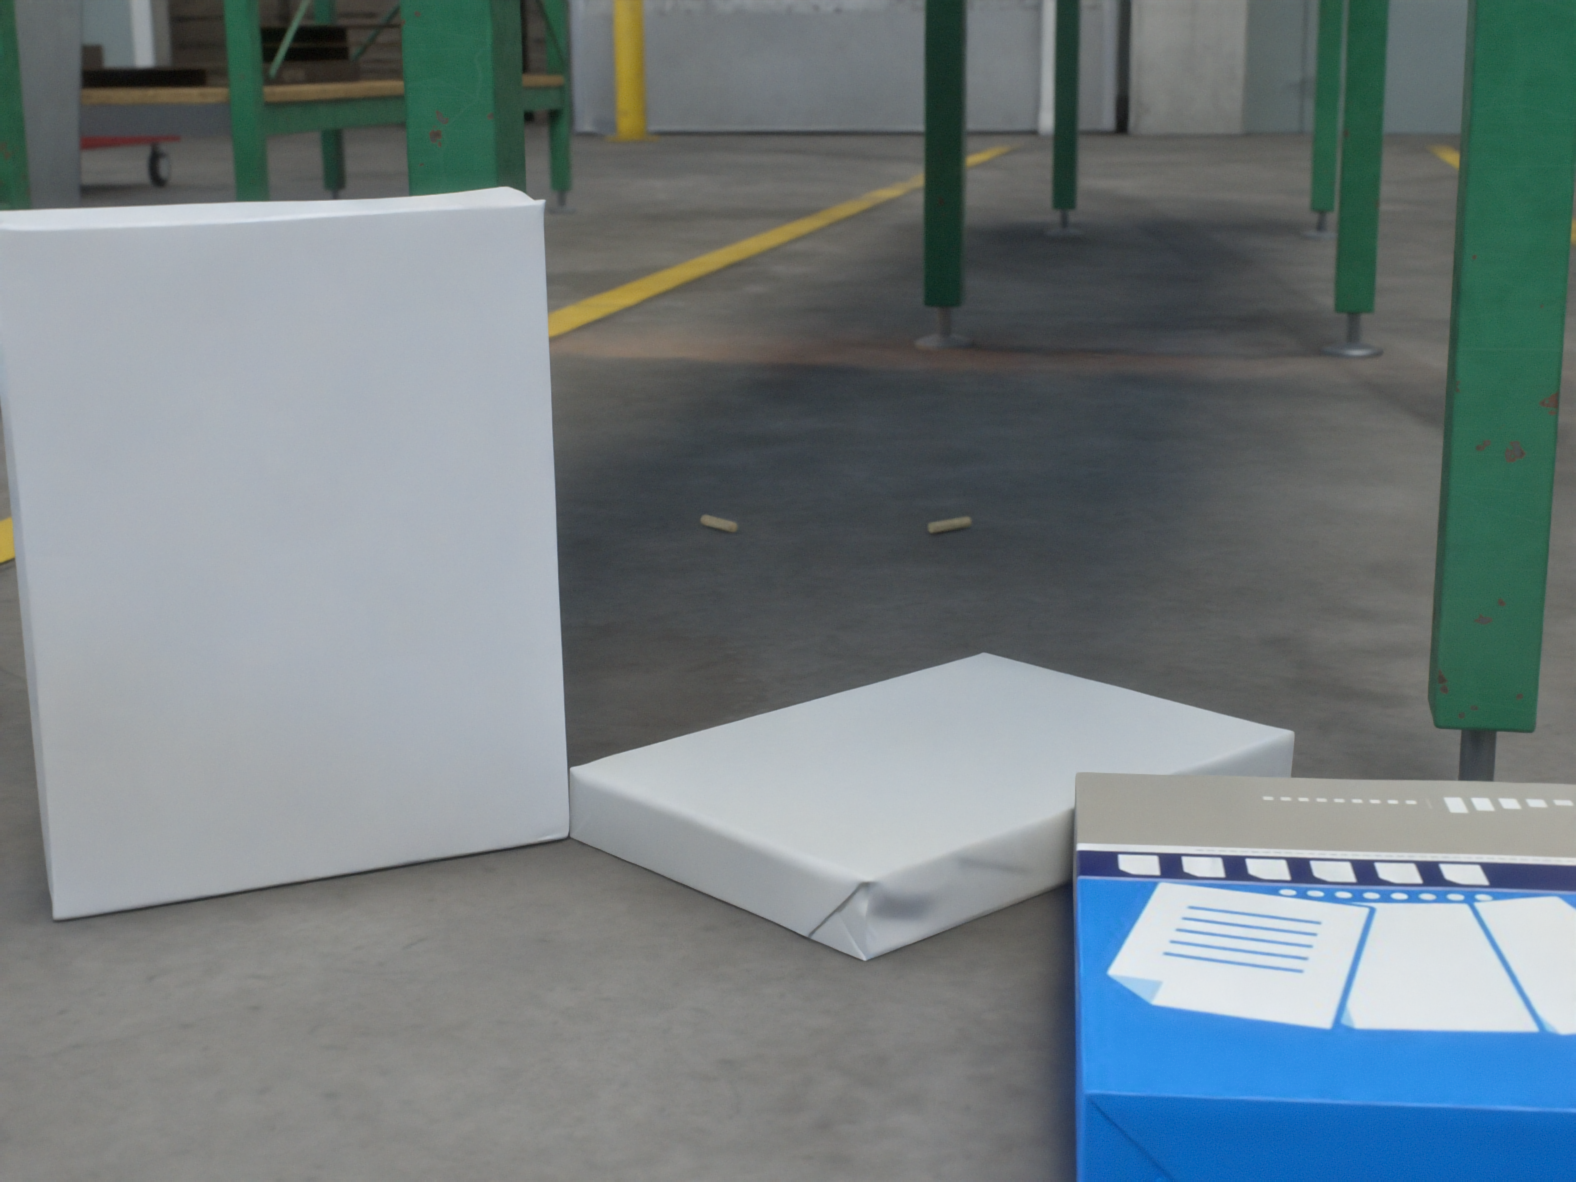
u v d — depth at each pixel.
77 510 0.890
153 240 0.880
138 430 0.894
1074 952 0.868
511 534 0.971
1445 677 0.993
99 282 0.875
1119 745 1.033
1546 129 0.930
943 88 2.580
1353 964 0.742
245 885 0.953
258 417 0.913
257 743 0.942
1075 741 1.040
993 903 0.923
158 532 0.905
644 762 1.016
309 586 0.937
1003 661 1.176
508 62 1.038
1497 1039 0.684
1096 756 1.018
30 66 3.022
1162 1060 0.674
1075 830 0.899
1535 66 0.925
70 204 3.170
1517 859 0.835
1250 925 0.776
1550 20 0.919
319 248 0.909
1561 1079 0.657
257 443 0.915
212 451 0.908
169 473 0.902
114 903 0.930
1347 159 2.505
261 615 0.931
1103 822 0.881
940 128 2.592
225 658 0.929
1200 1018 0.703
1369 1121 0.646
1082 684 1.132
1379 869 0.828
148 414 0.894
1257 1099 0.649
